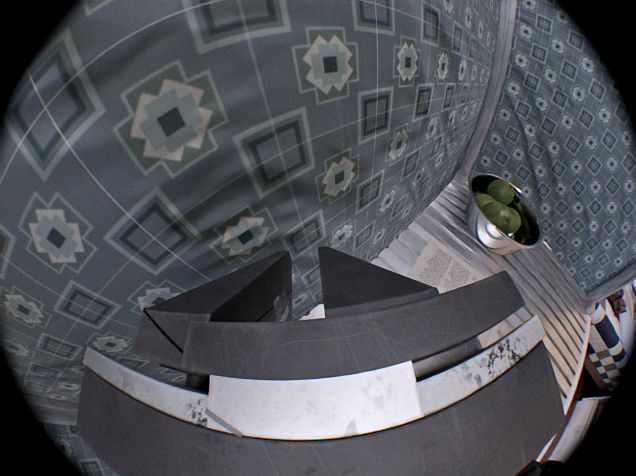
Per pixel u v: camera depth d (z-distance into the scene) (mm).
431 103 122
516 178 267
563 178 147
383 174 148
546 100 105
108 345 60
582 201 114
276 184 88
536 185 222
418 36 63
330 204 128
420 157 176
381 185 158
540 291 193
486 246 270
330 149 95
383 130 110
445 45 77
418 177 209
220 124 53
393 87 87
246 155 68
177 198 59
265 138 69
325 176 107
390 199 192
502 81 158
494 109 214
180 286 85
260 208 92
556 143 132
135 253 56
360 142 105
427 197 305
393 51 67
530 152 202
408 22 53
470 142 315
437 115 142
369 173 133
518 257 249
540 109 129
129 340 74
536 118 148
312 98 67
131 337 74
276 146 74
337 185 119
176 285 83
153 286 72
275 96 58
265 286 59
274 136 70
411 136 137
